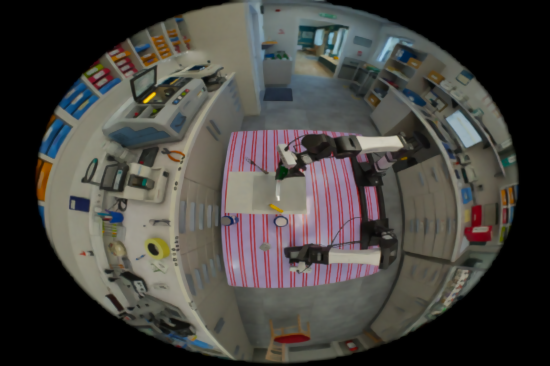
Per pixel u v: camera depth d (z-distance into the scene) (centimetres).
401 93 98.9
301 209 71.4
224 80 80.8
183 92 49.3
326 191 74.7
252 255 62.6
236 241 65.2
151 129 44.8
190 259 53.4
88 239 21.7
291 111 188.2
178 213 51.8
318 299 97.9
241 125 177.5
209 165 89.3
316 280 56.4
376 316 64.6
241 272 58.5
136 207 49.0
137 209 48.7
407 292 59.3
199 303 38.4
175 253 42.5
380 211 68.9
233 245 64.4
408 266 88.7
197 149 71.8
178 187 53.6
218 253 89.5
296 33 98.3
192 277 47.8
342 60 172.3
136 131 43.0
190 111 60.6
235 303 84.3
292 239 65.9
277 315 86.7
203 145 78.3
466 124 42.0
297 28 80.4
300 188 75.3
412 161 136.4
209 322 30.2
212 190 94.6
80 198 23.8
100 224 32.9
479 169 43.5
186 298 32.6
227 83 87.1
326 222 68.9
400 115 114.4
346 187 75.4
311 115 185.6
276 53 154.2
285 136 87.2
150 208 49.3
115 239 40.8
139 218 47.1
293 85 223.0
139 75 21.3
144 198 44.9
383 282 99.8
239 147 84.3
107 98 18.8
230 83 94.0
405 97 95.2
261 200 73.0
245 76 105.2
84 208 25.3
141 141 53.1
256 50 105.7
